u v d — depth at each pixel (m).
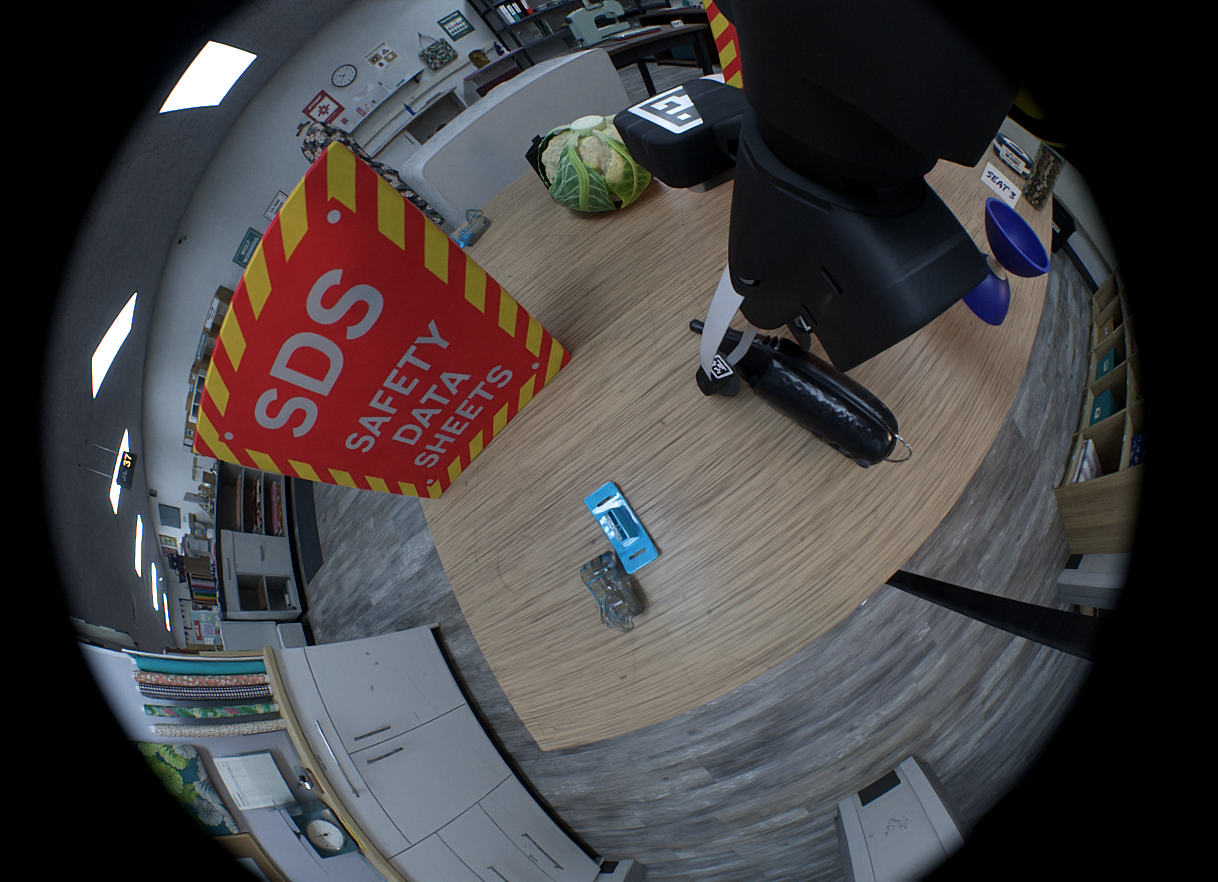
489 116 0.605
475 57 1.618
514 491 0.347
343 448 0.238
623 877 0.417
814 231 0.051
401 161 2.224
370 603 1.490
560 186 0.337
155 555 2.167
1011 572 0.357
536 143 0.397
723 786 0.614
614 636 0.266
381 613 1.432
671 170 0.088
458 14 1.123
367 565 1.562
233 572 1.338
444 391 0.277
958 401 0.175
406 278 0.180
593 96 0.709
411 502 1.492
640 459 0.301
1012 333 0.134
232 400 0.132
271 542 1.876
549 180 0.377
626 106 0.797
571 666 0.272
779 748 0.604
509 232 0.487
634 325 0.339
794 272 0.069
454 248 0.187
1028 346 0.117
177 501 2.800
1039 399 0.378
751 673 0.208
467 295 0.222
